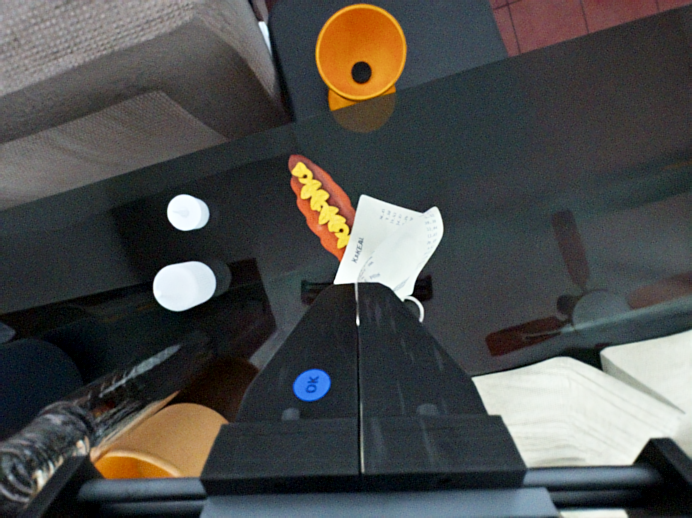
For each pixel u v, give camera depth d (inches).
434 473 2.40
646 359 7.68
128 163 22.15
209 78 15.60
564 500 2.86
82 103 15.40
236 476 2.44
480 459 2.45
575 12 33.95
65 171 20.49
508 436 2.60
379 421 2.79
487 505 2.41
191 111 18.04
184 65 14.78
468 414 3.08
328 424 2.79
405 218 7.76
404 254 6.26
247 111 19.42
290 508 2.46
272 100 19.96
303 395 3.37
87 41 13.79
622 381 7.18
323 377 3.57
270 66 18.91
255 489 2.52
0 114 15.07
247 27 15.39
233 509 2.48
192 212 7.60
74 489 2.76
